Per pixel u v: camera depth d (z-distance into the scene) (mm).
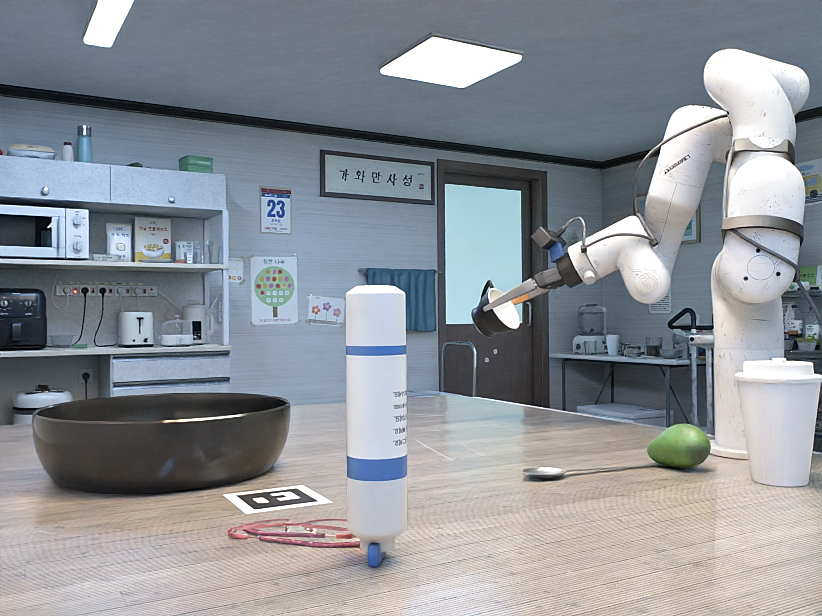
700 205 5260
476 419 1493
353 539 697
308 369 4789
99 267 3896
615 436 1272
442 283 5292
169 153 4377
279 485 922
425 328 5152
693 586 570
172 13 3016
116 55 3493
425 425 1417
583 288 5969
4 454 1149
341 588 571
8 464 1070
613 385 5893
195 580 591
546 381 5749
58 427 878
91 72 3732
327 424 1440
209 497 864
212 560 640
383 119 4668
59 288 4020
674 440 983
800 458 890
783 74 1135
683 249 5386
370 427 614
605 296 6052
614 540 687
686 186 1235
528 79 3899
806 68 3759
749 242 1004
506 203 5760
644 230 1285
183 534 717
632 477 951
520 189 5810
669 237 1350
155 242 4183
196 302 4291
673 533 708
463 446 1187
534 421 1458
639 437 1259
